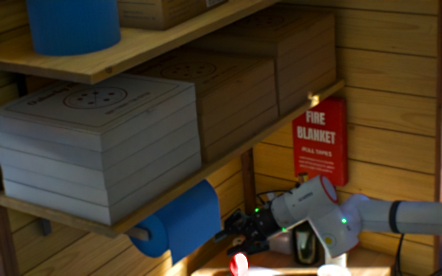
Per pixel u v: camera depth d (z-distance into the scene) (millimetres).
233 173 2810
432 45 2325
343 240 1951
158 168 1861
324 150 2610
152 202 1843
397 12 2351
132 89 1919
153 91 1894
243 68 2138
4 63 1753
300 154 2669
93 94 1908
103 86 1957
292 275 2581
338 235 1951
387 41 2400
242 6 2031
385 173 2558
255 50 2240
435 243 2537
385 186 2575
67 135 1733
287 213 1972
